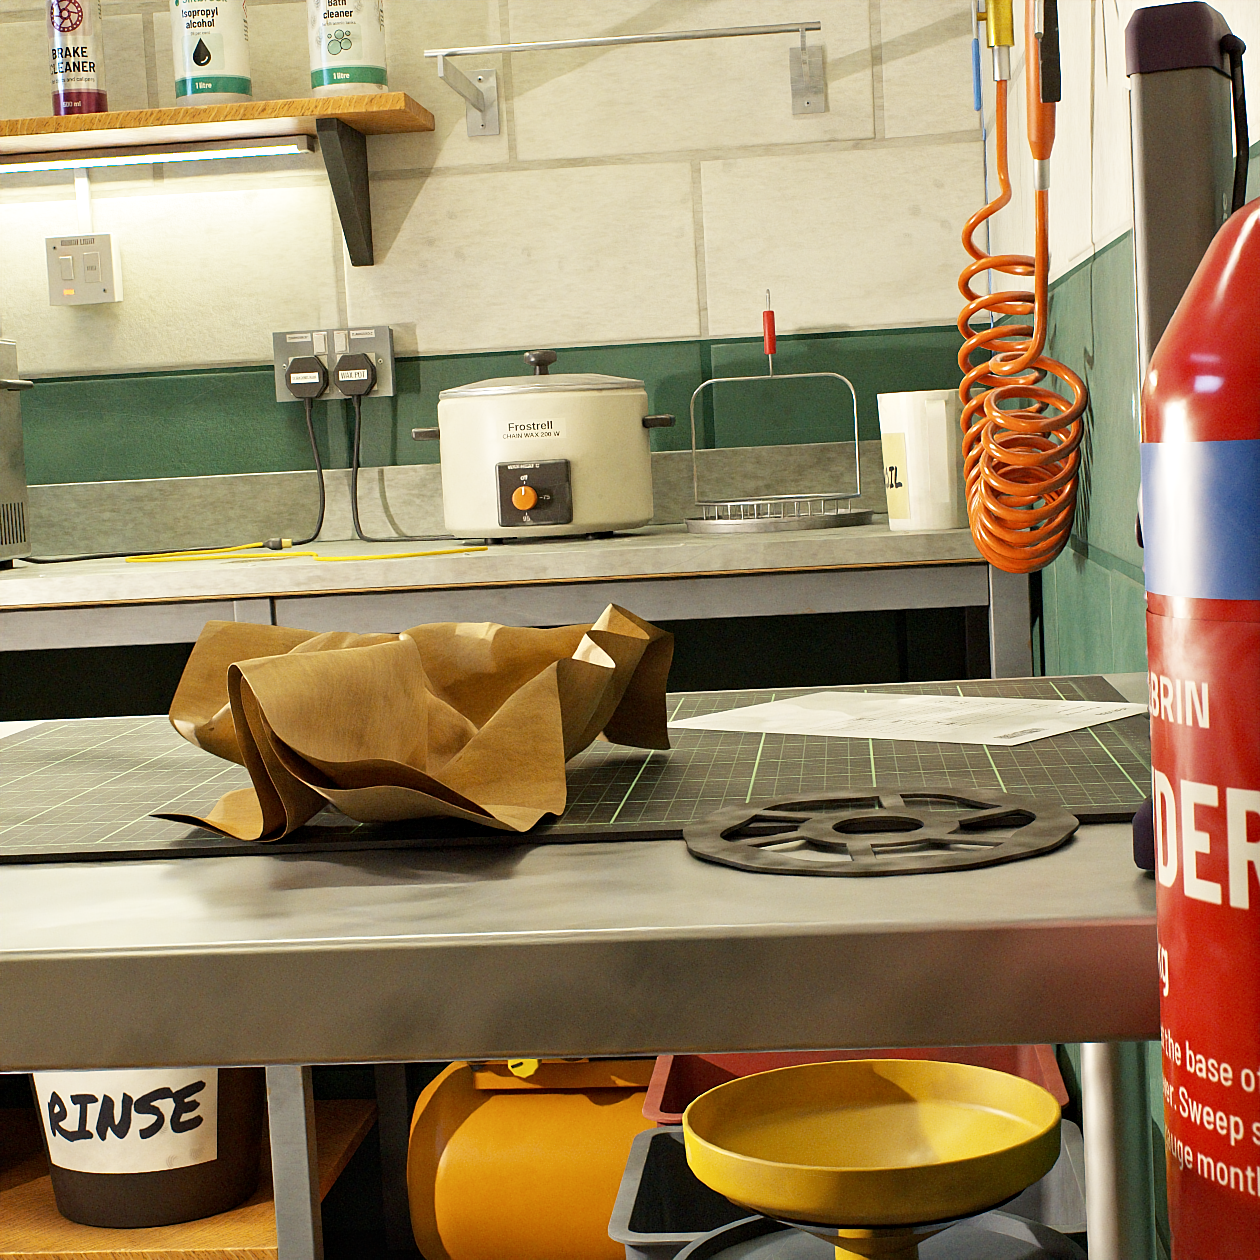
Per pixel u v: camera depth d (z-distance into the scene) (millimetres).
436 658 1078
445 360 2905
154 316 2934
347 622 2355
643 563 2297
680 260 2867
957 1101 1664
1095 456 1744
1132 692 1228
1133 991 690
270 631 1009
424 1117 2541
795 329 2863
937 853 800
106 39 2909
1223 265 527
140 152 2862
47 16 2771
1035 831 809
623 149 2861
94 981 720
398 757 924
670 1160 2047
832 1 2822
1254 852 515
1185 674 529
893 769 976
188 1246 2440
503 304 2891
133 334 2938
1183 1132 547
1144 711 1116
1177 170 716
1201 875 530
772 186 2849
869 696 1239
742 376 2873
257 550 2760
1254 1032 520
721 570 2291
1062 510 1805
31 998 722
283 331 2921
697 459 2867
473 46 2584
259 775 873
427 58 2875
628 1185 1903
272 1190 2611
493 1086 2516
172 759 1138
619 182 2865
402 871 821
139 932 739
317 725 862
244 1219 2517
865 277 2848
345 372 2851
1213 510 516
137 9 2904
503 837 862
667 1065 2260
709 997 702
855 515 2531
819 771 981
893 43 2821
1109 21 1543
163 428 2946
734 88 2842
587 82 2858
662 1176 2044
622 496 2540
